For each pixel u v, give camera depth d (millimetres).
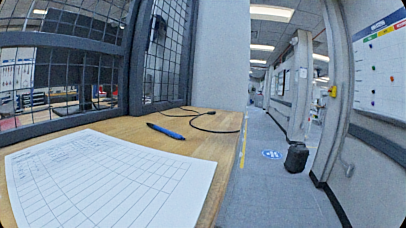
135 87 396
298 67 2523
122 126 311
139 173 137
